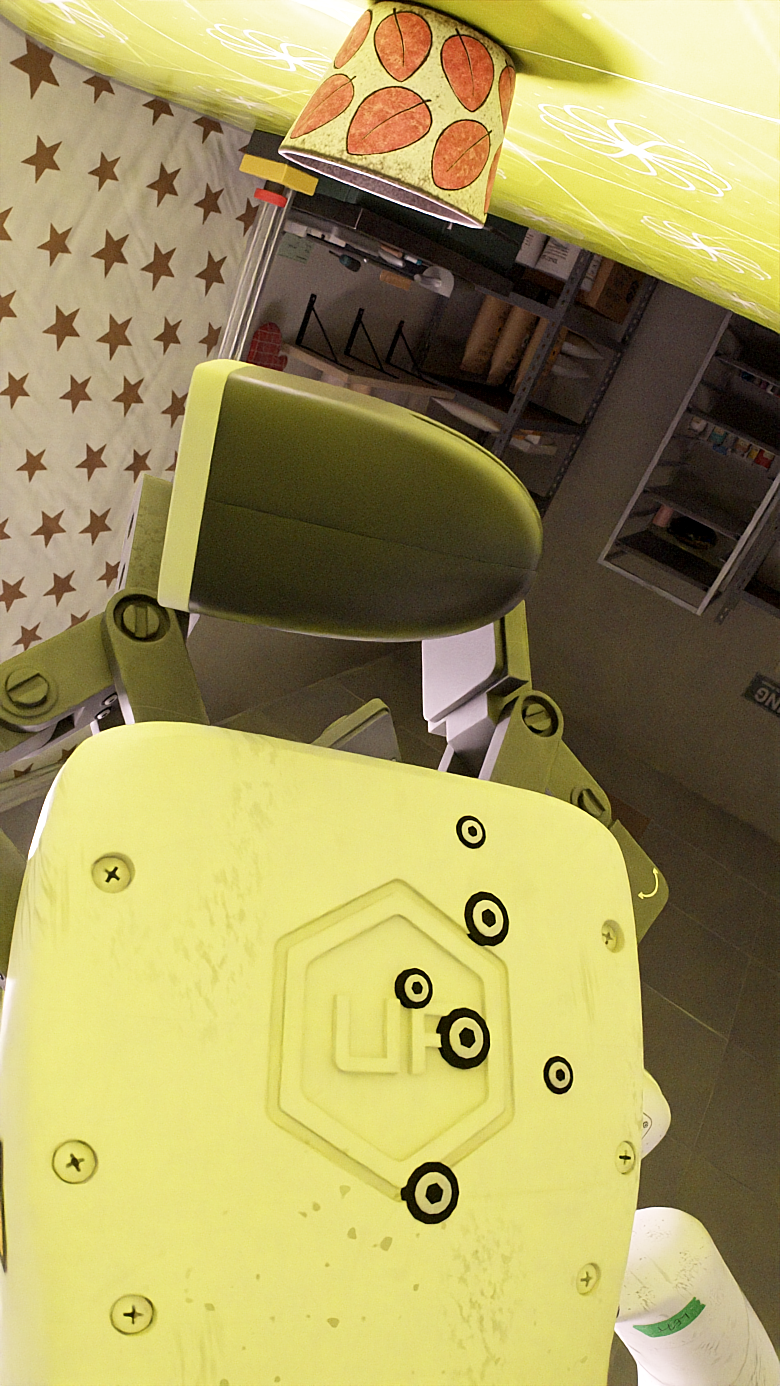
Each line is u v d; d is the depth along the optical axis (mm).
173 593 107
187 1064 99
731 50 213
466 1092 113
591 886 137
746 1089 2624
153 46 518
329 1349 90
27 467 989
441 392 2813
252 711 3550
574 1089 121
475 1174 108
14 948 109
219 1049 101
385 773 127
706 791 4477
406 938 119
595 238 763
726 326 3252
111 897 104
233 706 3409
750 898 3725
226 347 1137
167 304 1025
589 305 2978
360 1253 97
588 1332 107
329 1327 92
